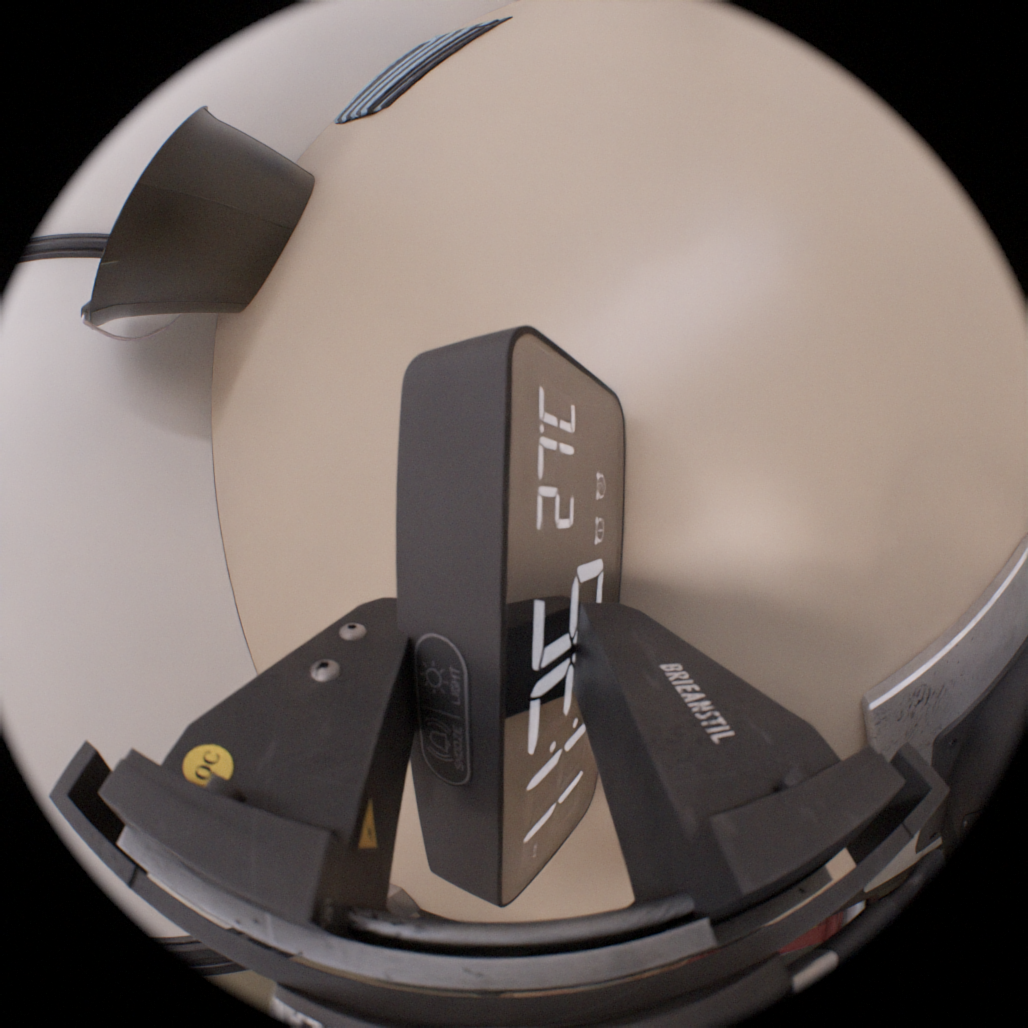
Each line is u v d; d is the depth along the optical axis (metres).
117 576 0.232
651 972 0.308
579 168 0.131
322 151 0.321
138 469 0.294
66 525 0.183
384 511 0.195
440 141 0.182
